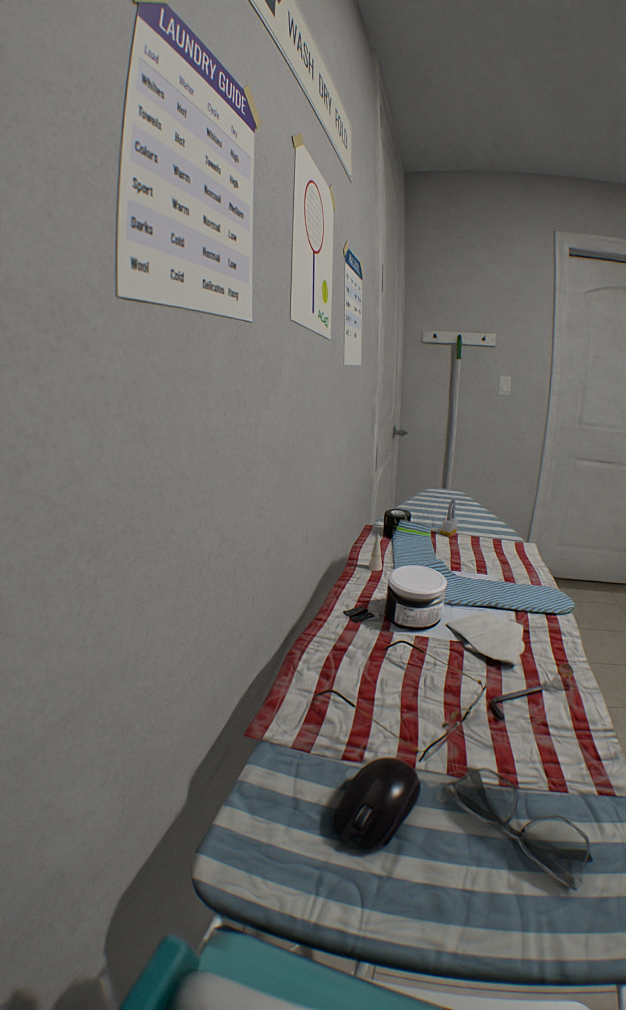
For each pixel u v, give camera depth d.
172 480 0.332
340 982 0.121
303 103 0.493
